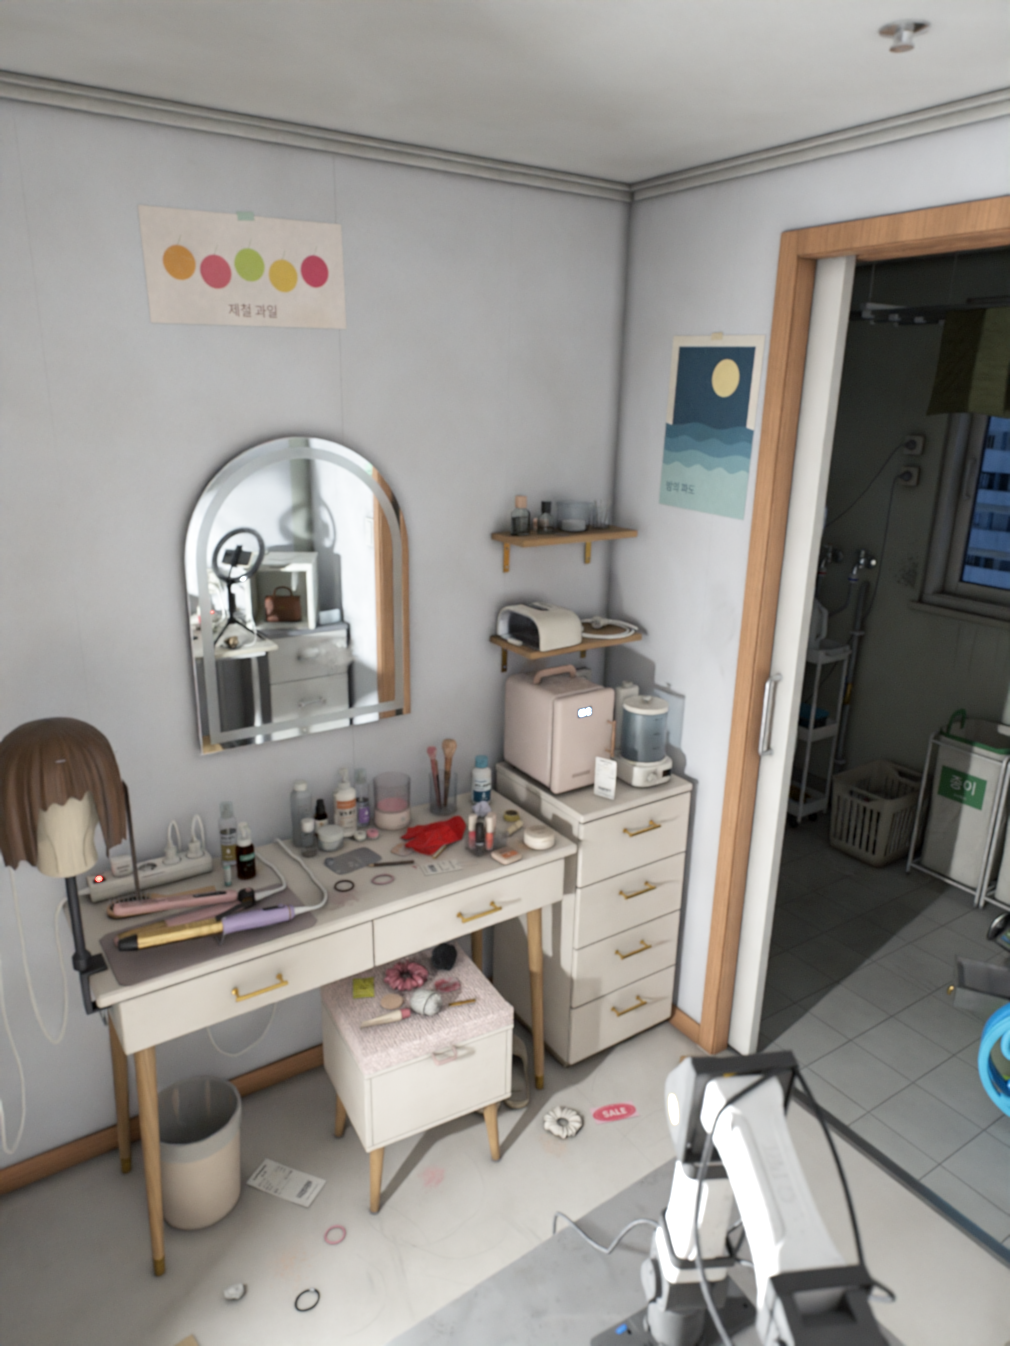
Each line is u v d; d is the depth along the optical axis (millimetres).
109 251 1721
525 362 2291
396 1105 1981
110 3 1259
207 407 1894
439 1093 2032
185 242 1789
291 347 1958
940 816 3437
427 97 1640
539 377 2326
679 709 2475
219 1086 2114
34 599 1808
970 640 3511
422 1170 2178
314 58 1455
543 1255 1140
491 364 2239
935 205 1689
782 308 1990
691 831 2510
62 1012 2065
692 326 2227
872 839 3597
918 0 1201
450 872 2072
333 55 1441
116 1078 2063
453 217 2084
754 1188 728
